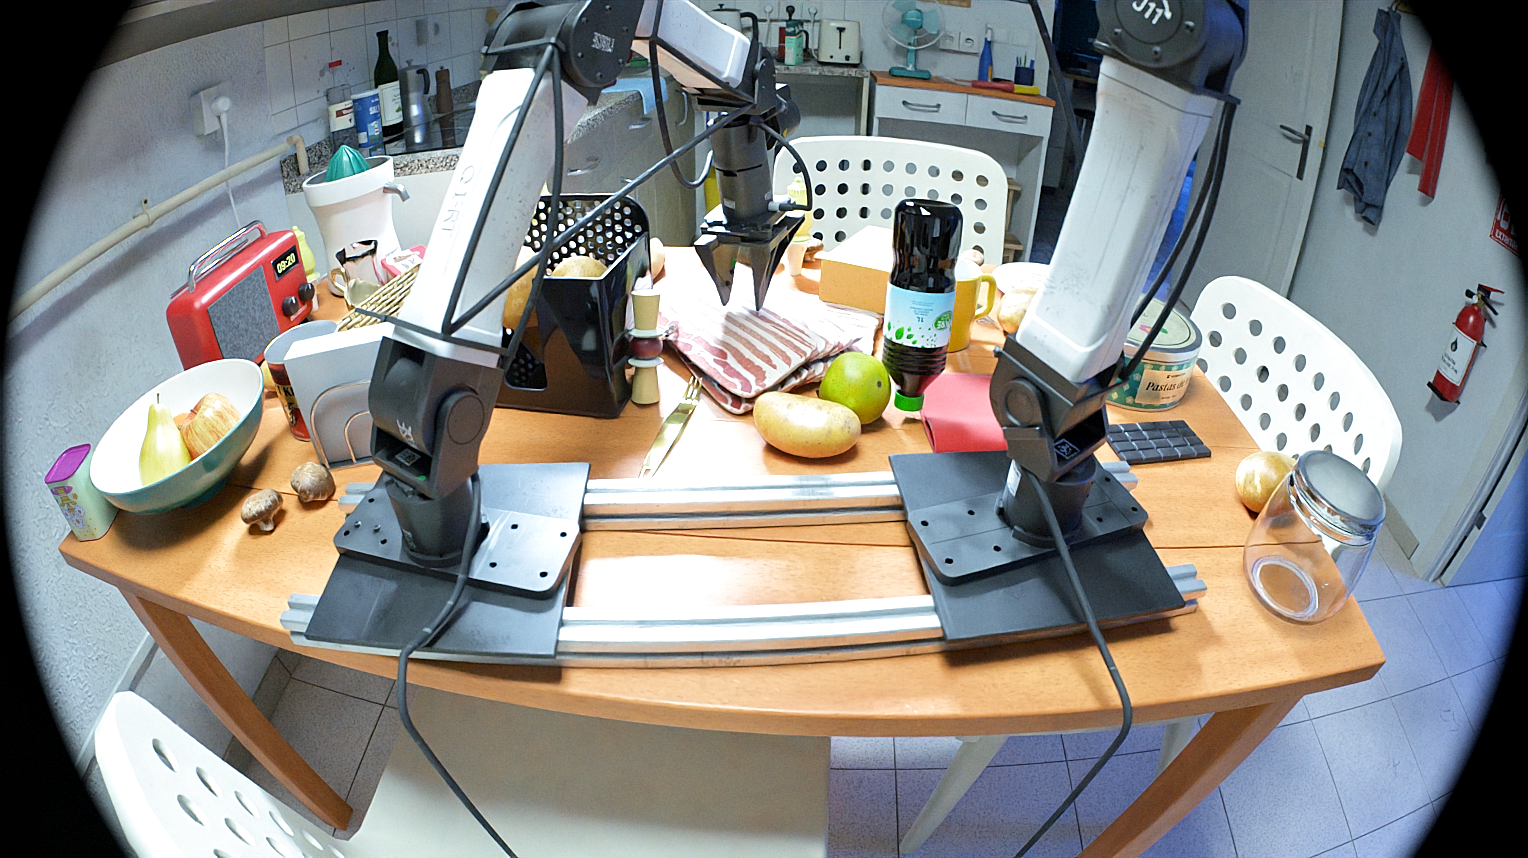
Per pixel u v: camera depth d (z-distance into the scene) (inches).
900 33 89.65
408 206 43.93
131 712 9.88
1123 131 12.23
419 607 16.54
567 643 16.41
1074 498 17.57
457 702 27.63
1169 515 22.16
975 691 16.64
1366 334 66.98
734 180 26.55
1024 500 18.22
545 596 17.06
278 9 33.29
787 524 21.72
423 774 24.30
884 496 21.34
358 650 16.50
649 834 23.59
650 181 80.77
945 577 17.75
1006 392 17.07
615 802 24.72
